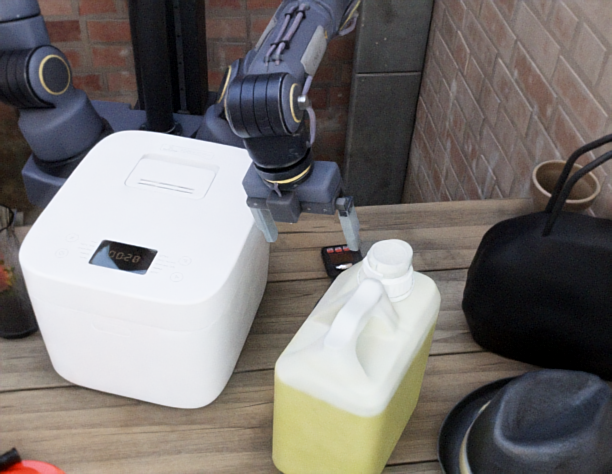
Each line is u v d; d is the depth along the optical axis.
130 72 2.471
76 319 0.994
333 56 2.532
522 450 0.940
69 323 1.004
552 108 1.654
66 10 2.305
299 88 0.860
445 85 2.334
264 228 1.031
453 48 2.250
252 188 0.952
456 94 2.238
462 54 2.169
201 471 1.024
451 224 1.406
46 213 1.037
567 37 1.572
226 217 1.046
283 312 1.233
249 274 1.085
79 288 0.951
